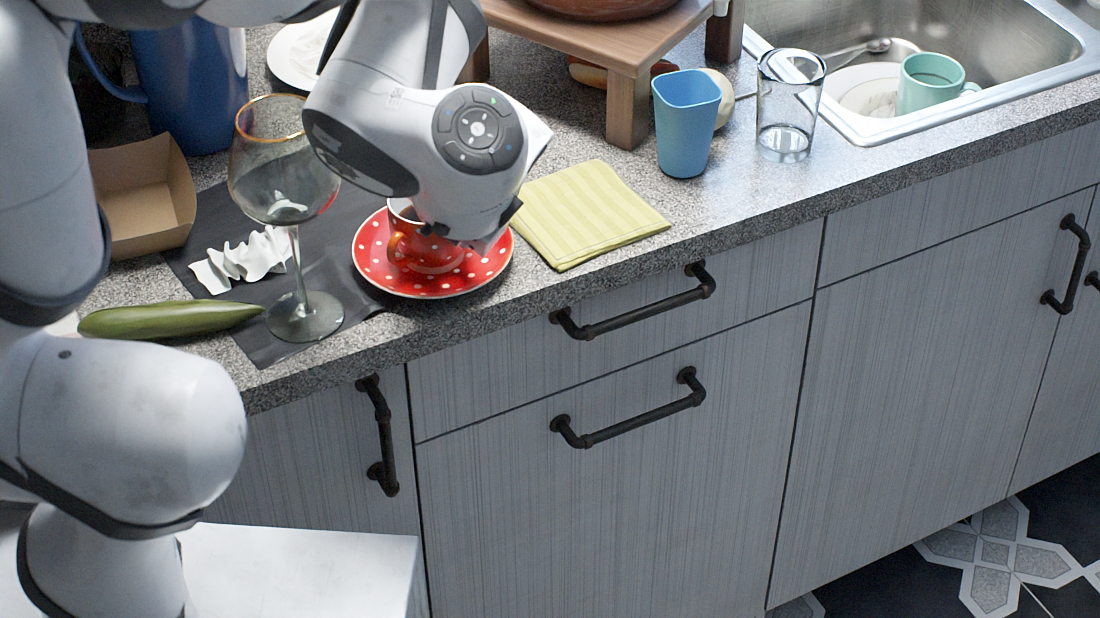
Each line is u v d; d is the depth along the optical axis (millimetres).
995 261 1863
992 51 1942
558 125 1650
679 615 2022
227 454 930
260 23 984
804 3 1997
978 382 2023
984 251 1838
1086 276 1994
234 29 1551
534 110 1672
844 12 2039
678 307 1625
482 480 1649
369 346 1391
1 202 801
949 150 1616
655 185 1568
